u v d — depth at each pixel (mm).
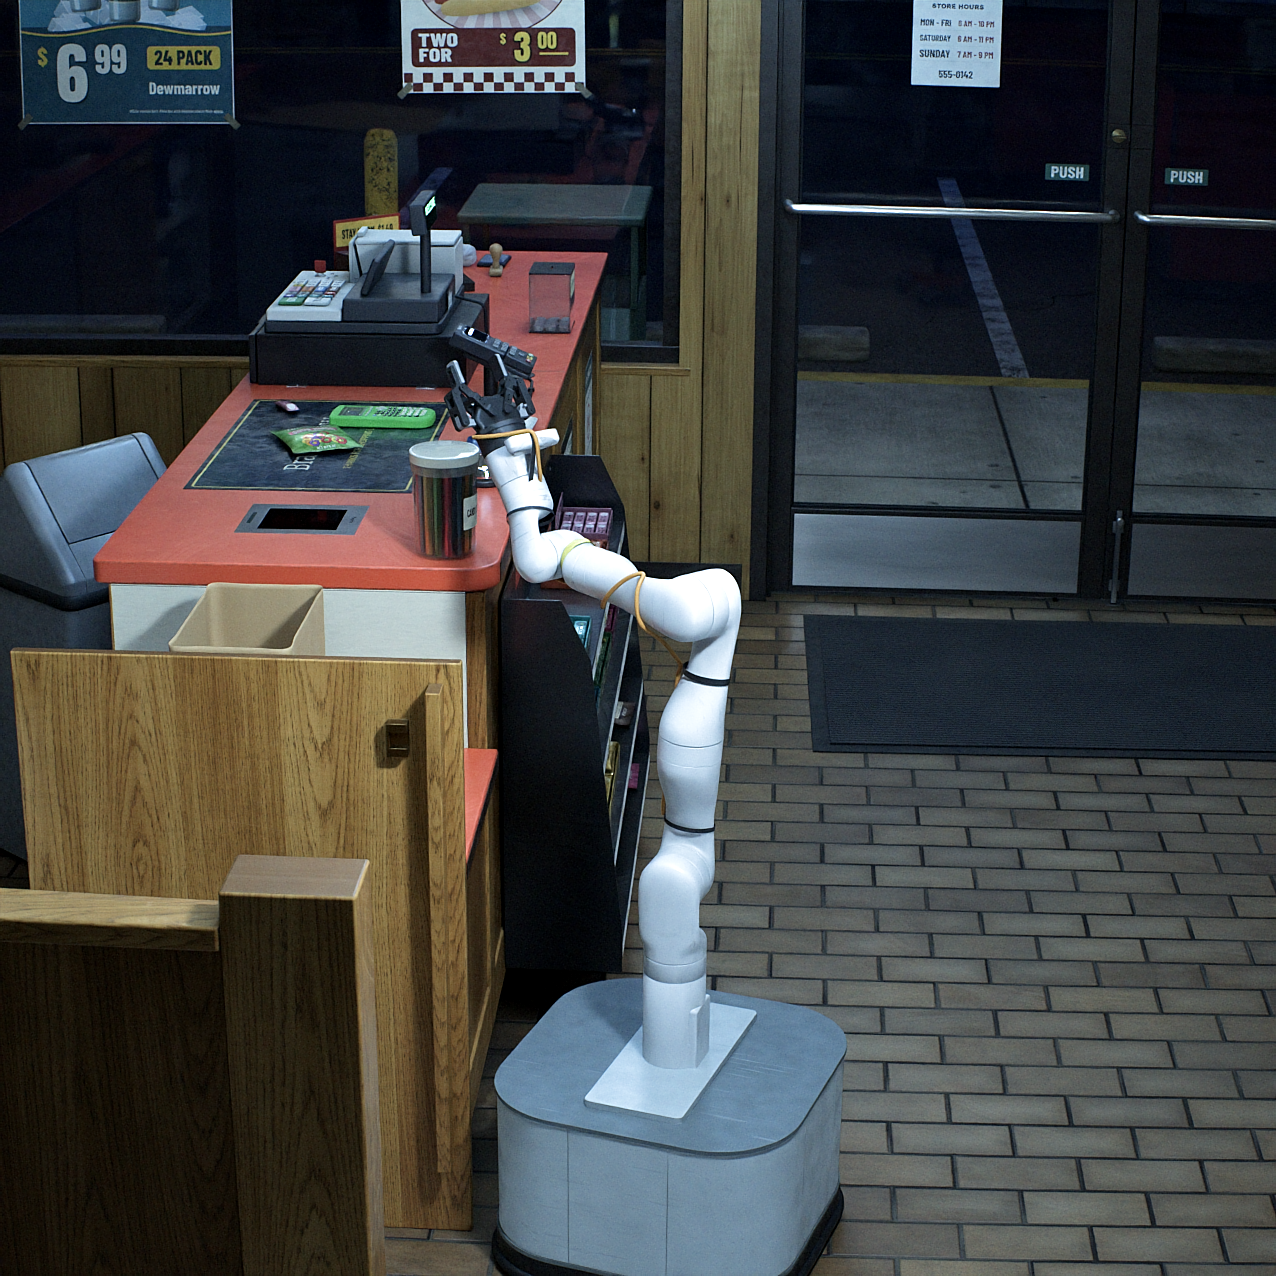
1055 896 5000
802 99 6272
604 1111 3634
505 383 3797
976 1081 4312
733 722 5865
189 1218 2841
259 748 3611
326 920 2692
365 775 3616
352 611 4011
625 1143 3575
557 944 4421
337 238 5788
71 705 3607
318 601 3889
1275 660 6253
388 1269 3770
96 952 2730
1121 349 6429
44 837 3683
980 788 5509
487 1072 4337
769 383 6467
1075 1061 4375
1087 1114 4205
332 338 5027
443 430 4746
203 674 3578
